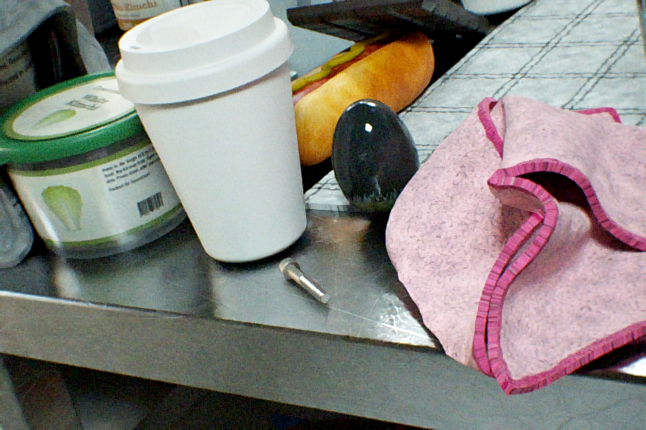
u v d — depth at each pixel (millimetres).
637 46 797
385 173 637
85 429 1021
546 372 491
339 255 640
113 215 691
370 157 634
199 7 651
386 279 605
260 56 599
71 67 866
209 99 598
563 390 509
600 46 813
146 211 699
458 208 593
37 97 751
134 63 606
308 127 714
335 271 625
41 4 732
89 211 688
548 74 789
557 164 514
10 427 788
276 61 607
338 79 741
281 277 633
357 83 745
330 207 690
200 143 612
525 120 568
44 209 696
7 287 700
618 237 546
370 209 651
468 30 872
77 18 1022
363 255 634
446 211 593
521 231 502
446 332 534
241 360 611
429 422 561
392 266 616
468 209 592
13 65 764
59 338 687
